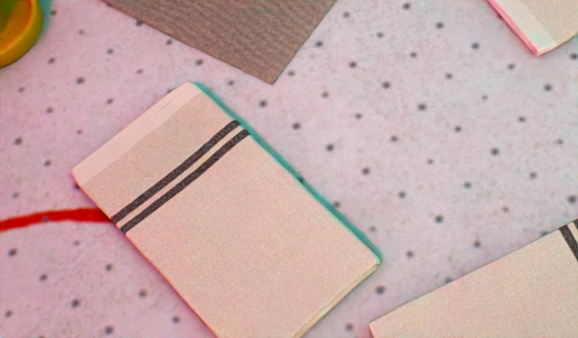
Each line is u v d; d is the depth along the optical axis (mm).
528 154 1087
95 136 1144
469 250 1045
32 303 1062
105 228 1092
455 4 1179
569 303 999
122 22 1210
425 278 1036
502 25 1161
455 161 1091
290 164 1107
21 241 1094
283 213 1069
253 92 1151
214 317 1025
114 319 1046
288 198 1076
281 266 1043
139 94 1163
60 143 1144
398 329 1003
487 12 1171
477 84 1130
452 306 1008
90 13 1220
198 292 1038
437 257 1045
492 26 1162
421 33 1166
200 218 1075
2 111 1170
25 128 1157
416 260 1045
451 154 1095
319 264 1040
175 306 1046
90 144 1140
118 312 1049
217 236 1064
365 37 1170
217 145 1112
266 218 1068
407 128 1113
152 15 1205
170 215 1080
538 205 1060
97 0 1227
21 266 1081
